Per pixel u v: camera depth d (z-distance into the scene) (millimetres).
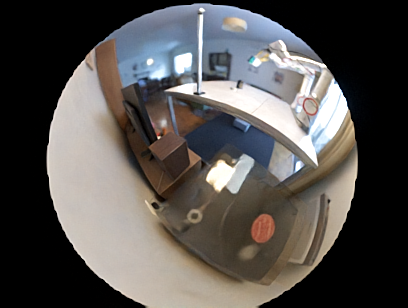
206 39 1421
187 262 167
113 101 684
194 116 1999
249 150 1107
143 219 221
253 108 414
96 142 186
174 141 448
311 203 325
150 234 182
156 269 74
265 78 1733
